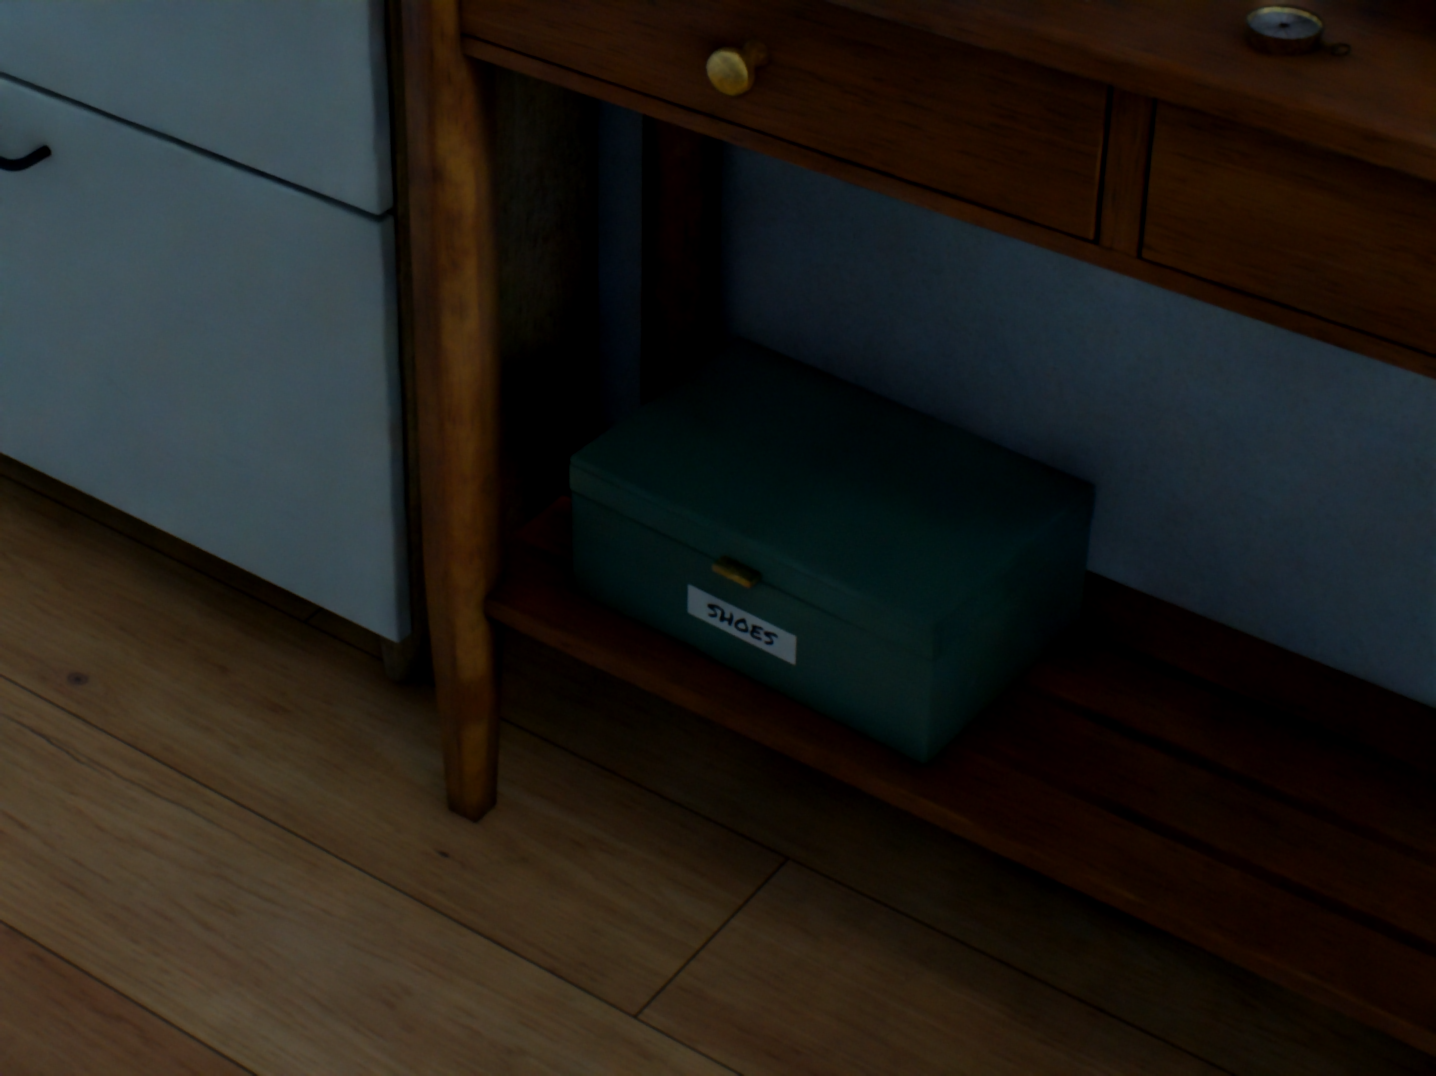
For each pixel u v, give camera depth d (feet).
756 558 6.630
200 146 7.264
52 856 7.402
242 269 7.358
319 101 6.921
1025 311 7.070
